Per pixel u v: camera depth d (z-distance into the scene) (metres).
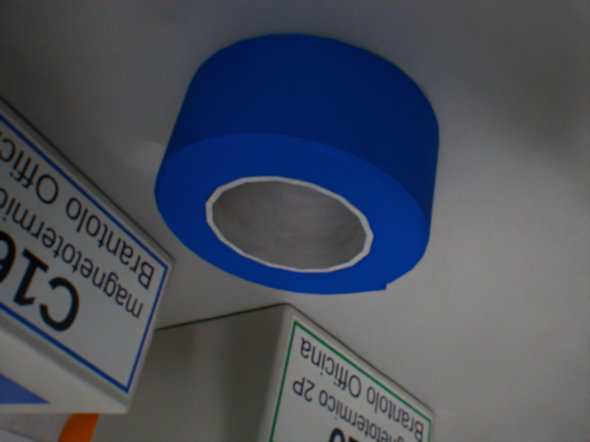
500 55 0.134
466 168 0.161
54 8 0.144
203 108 0.135
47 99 0.167
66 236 0.180
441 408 0.271
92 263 0.186
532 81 0.137
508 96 0.141
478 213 0.173
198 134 0.131
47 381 0.181
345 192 0.132
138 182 0.188
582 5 0.122
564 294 0.194
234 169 0.132
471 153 0.156
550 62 0.133
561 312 0.202
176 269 0.221
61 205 0.180
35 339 0.169
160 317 0.251
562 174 0.157
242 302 0.231
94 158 0.183
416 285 0.204
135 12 0.141
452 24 0.130
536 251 0.181
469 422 0.277
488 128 0.149
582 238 0.173
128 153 0.178
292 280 0.161
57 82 0.162
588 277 0.186
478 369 0.239
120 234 0.196
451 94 0.144
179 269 0.221
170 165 0.135
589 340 0.211
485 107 0.145
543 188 0.161
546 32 0.128
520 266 0.187
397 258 0.146
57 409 0.199
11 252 0.165
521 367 0.233
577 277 0.187
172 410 0.230
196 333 0.244
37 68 0.159
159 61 0.151
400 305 0.215
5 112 0.169
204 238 0.153
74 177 0.185
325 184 0.131
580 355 0.219
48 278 0.174
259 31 0.139
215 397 0.222
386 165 0.128
